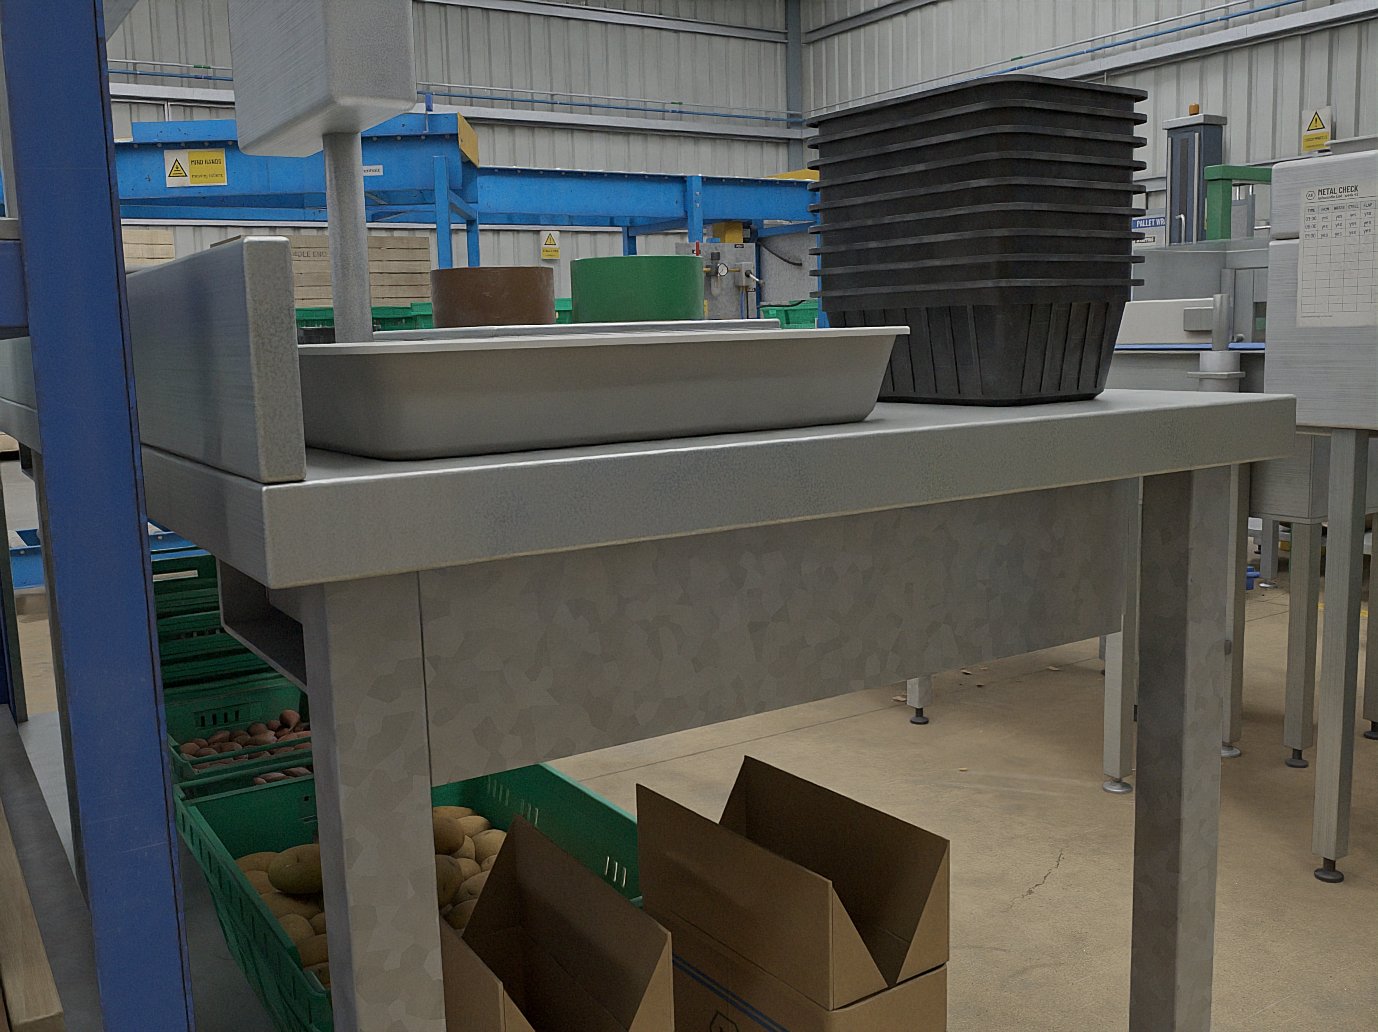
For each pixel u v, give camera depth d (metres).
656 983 0.753
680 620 0.705
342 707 0.521
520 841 0.944
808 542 0.747
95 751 0.495
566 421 0.573
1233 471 2.570
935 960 0.882
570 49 14.702
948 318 0.775
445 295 1.048
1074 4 12.786
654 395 0.596
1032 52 13.276
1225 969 1.789
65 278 0.472
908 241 0.783
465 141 4.369
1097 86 0.751
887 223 0.806
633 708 0.695
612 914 0.817
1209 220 3.727
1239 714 2.651
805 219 6.030
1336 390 1.938
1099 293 0.781
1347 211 1.894
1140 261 0.790
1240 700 2.647
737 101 15.985
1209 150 8.693
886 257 0.810
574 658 0.672
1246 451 0.787
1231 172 3.690
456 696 0.638
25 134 0.460
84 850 0.497
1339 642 1.991
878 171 0.798
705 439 0.605
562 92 14.702
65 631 0.485
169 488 0.622
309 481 0.480
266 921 1.142
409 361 0.522
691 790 2.560
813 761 2.708
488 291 1.036
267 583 0.477
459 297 1.041
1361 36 10.401
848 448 0.616
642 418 0.596
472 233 5.021
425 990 0.554
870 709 3.062
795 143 16.445
